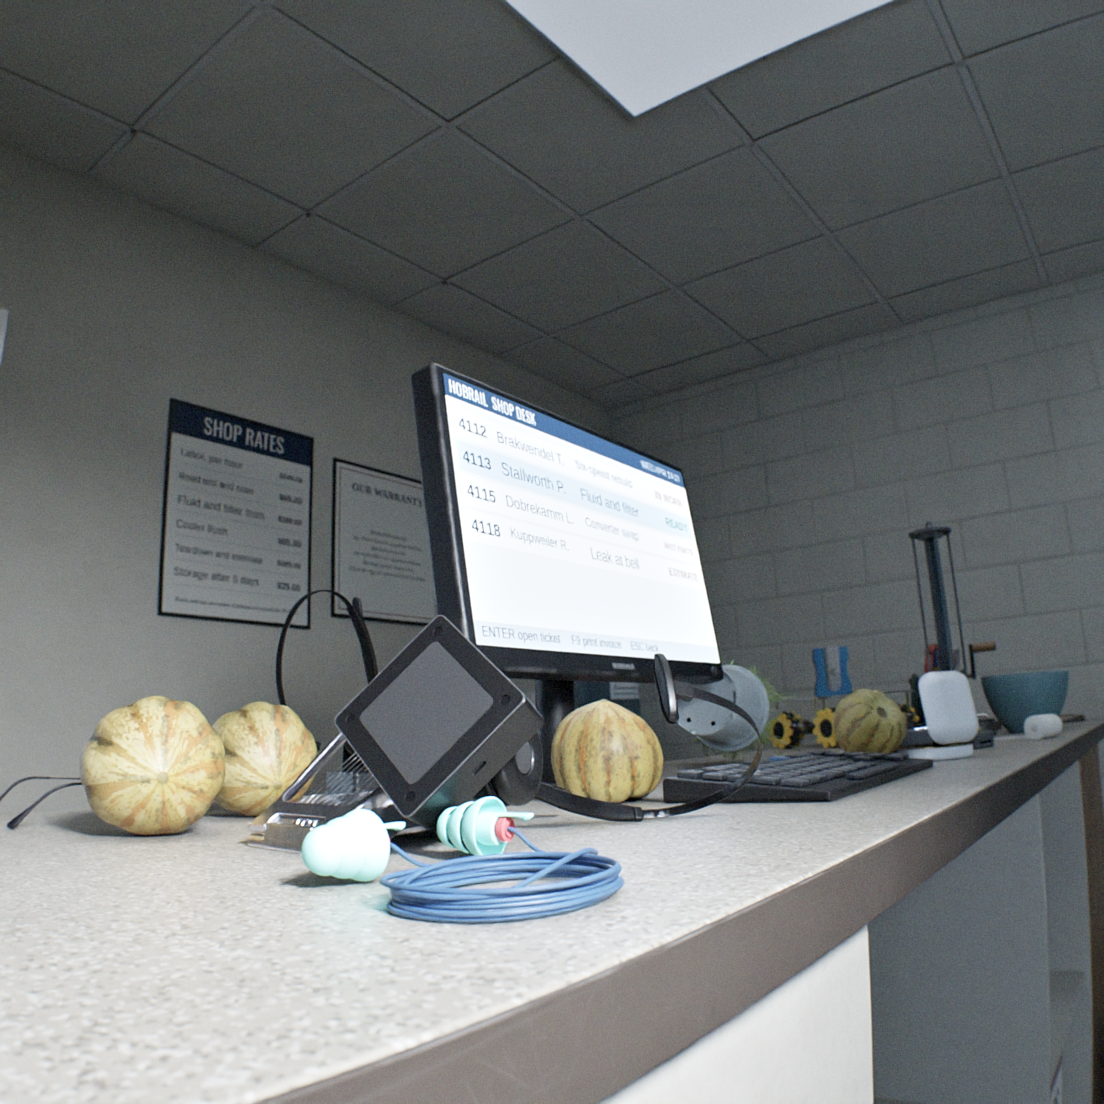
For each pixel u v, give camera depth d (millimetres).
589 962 220
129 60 1851
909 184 2524
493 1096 174
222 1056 151
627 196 2585
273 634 2610
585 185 2525
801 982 336
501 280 3073
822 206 2653
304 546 2749
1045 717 1305
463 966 219
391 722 450
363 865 346
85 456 2196
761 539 3797
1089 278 3053
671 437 4153
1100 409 2989
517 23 1869
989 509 3209
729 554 3887
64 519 2126
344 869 340
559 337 3557
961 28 1861
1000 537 3172
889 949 1115
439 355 3420
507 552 849
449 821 414
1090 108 2112
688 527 1190
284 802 493
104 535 2213
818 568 3617
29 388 2087
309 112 2122
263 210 2540
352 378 3028
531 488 914
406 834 532
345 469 2936
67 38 1745
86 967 209
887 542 3447
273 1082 139
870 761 862
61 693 2053
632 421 4307
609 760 693
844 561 3550
